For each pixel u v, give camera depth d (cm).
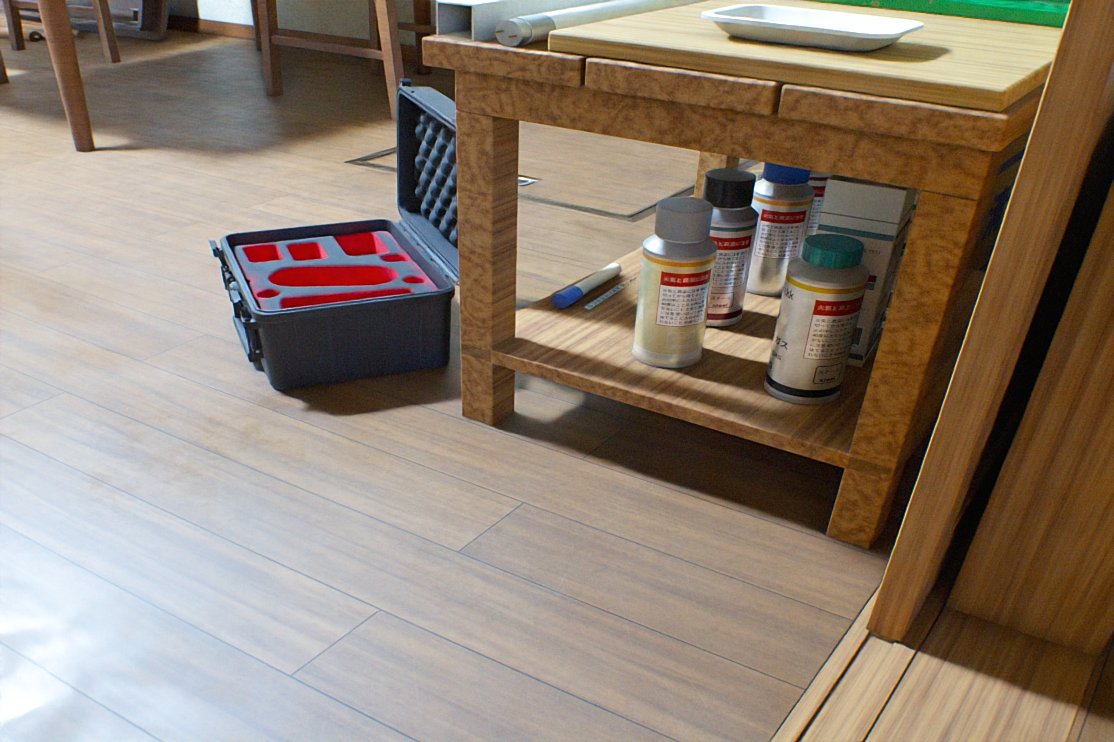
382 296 124.0
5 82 267.4
